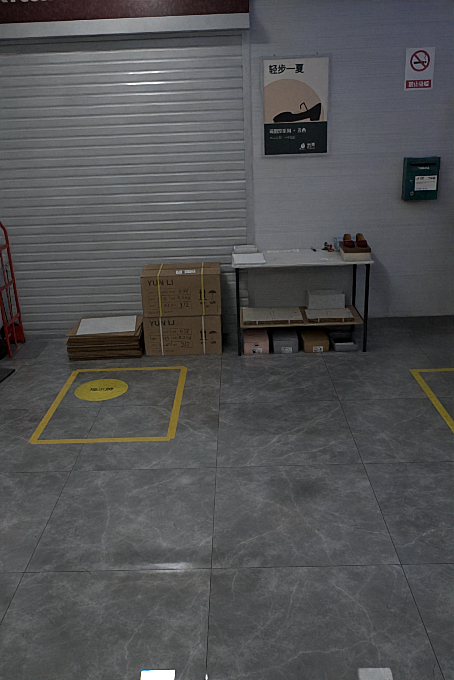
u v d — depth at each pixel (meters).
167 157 4.928
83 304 5.363
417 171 4.840
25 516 2.981
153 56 4.676
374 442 3.527
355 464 3.312
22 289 5.324
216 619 2.319
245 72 4.705
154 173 4.977
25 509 3.036
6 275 5.280
